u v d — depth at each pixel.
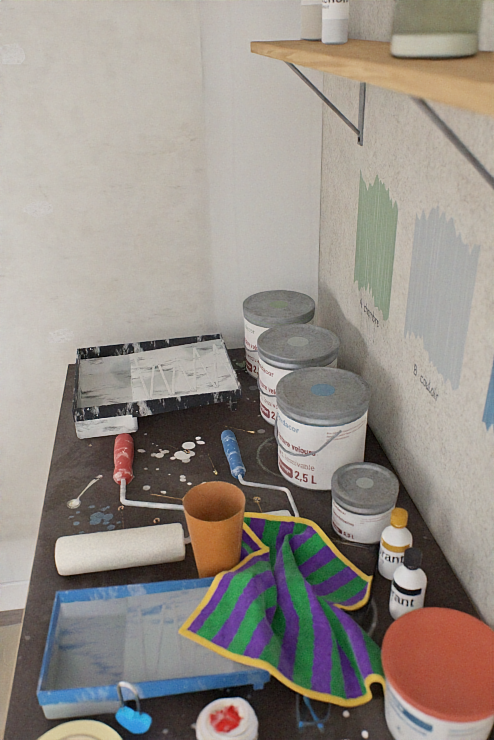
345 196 1.289
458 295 0.844
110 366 1.466
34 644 0.835
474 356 0.817
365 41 1.011
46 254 1.439
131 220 1.433
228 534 0.856
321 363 1.188
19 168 1.346
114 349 1.449
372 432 1.238
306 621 0.825
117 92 1.307
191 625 0.810
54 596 0.905
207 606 0.834
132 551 0.921
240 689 0.772
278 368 1.194
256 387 1.399
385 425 1.185
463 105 0.412
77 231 1.426
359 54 0.688
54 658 0.799
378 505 0.935
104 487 1.115
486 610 0.850
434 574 0.922
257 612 0.803
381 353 1.169
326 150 1.391
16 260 1.435
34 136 1.322
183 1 1.249
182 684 0.733
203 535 0.854
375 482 0.977
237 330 1.597
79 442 1.235
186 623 0.813
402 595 0.824
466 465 0.870
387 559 0.899
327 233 1.450
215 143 1.382
